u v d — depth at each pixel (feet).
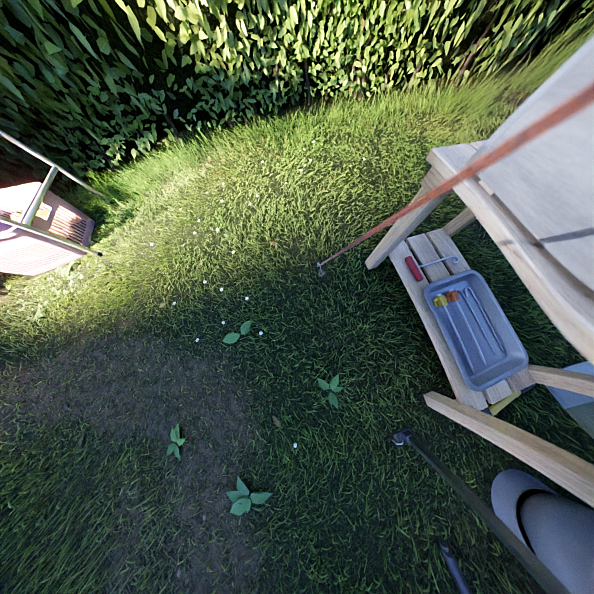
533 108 0.441
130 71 1.981
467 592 1.028
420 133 2.855
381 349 1.710
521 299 1.733
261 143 2.969
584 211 0.416
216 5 1.721
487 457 1.298
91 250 2.274
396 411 1.512
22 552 1.327
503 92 3.252
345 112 3.226
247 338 1.849
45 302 2.128
